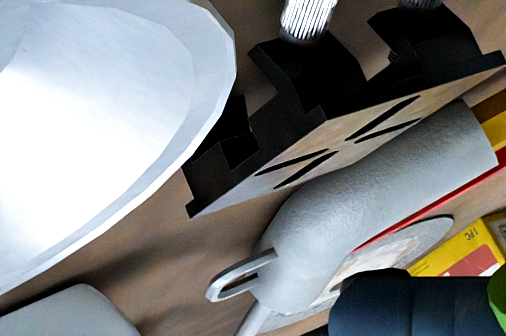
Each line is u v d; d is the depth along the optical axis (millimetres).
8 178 214
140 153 204
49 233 217
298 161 257
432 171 348
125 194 212
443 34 248
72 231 217
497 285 167
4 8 185
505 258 559
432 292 169
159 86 188
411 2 246
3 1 134
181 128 196
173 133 197
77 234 219
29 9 188
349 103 226
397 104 246
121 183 209
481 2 295
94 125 203
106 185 211
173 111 193
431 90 237
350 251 360
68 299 337
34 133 208
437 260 584
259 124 241
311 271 368
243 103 272
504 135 352
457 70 239
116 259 344
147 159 204
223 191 258
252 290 403
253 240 400
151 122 197
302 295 389
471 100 373
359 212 349
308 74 230
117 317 337
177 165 208
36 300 345
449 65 239
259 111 239
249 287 391
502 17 315
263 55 233
